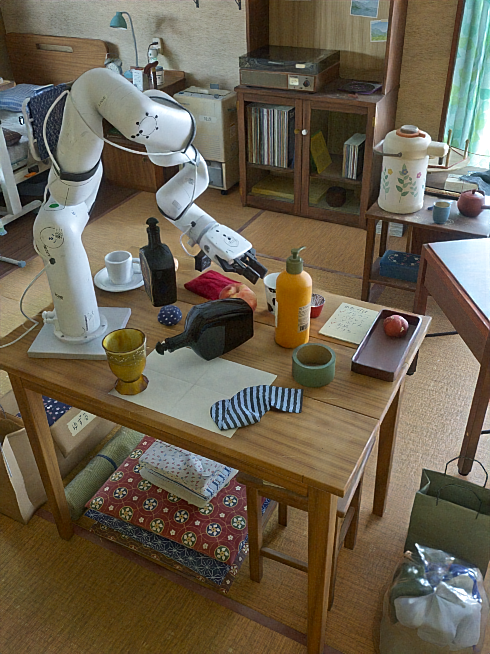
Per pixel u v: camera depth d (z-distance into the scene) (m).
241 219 3.629
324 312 1.558
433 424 2.218
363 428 1.223
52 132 3.695
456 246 2.101
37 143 3.731
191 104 3.655
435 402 2.310
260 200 3.663
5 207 3.628
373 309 1.563
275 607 1.671
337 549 1.527
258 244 3.369
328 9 3.277
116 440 2.073
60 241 1.306
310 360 1.391
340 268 3.134
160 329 1.519
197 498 1.725
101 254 3.328
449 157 3.152
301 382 1.332
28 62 4.368
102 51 4.033
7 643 1.611
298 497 1.430
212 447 1.214
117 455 2.035
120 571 1.773
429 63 3.218
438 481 1.713
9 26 4.370
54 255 1.329
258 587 1.720
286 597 1.694
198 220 1.567
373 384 1.330
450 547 1.697
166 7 3.741
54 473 1.706
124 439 2.079
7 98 4.111
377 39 3.241
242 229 3.520
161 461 1.766
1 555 1.827
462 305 1.875
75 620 1.657
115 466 2.022
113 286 1.674
